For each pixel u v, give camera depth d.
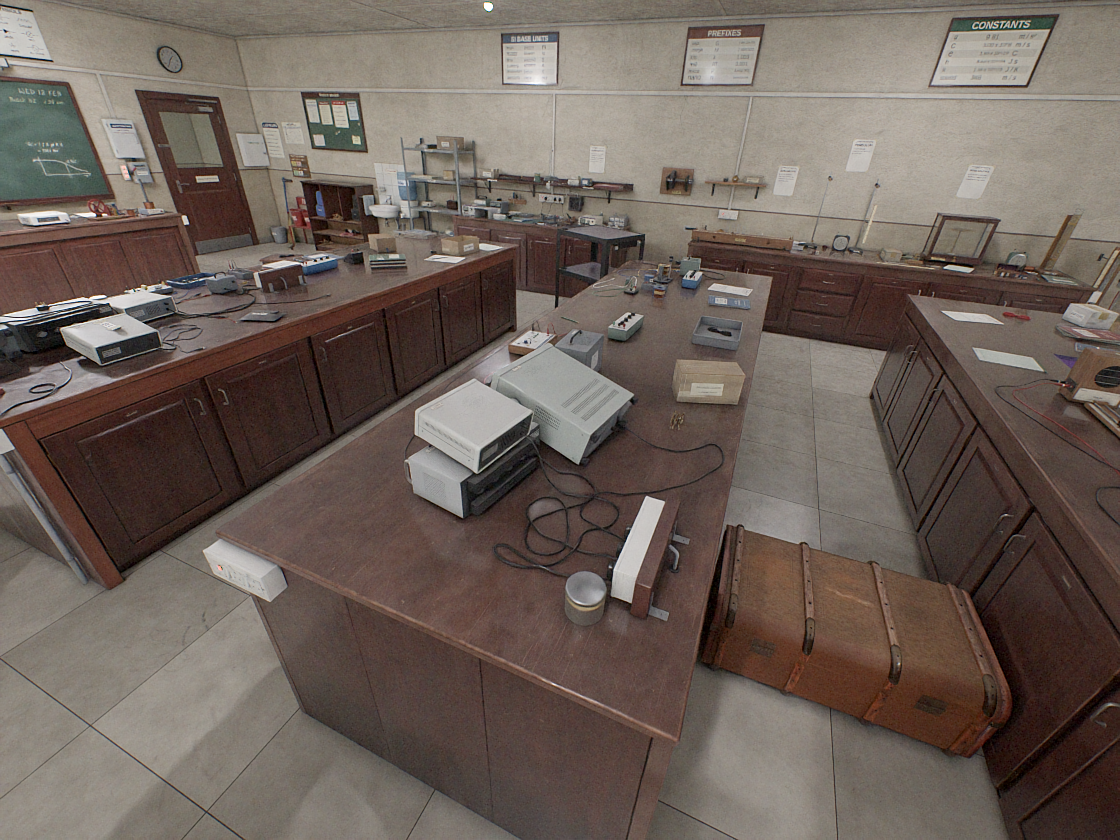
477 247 4.390
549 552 1.240
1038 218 4.688
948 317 3.197
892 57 4.584
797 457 3.257
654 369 2.271
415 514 1.344
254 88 7.580
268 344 2.549
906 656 1.608
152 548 2.306
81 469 1.923
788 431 3.553
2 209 5.546
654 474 1.551
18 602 2.052
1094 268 4.691
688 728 1.716
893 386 3.497
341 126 7.270
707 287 3.626
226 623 2.005
